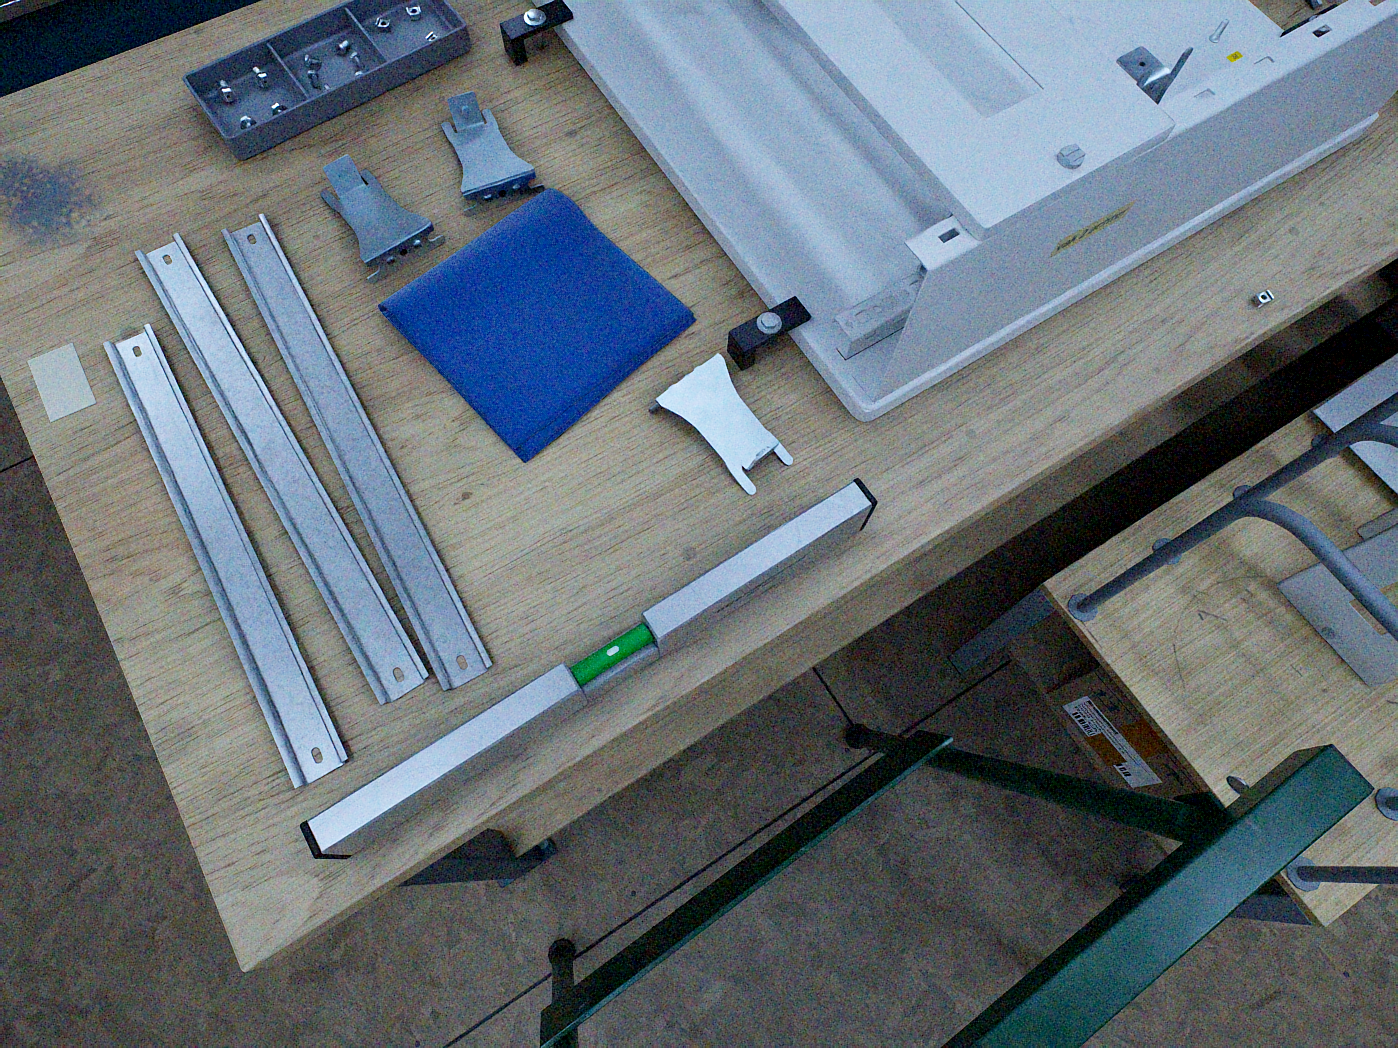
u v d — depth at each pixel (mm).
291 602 612
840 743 1424
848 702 1448
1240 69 565
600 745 580
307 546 626
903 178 729
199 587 615
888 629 1495
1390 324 1606
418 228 704
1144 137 529
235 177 747
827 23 560
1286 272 725
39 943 1307
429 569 621
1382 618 700
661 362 687
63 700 1434
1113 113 536
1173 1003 1297
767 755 1416
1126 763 1235
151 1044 1262
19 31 1549
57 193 736
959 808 1390
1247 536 1114
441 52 785
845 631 1258
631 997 1288
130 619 606
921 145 525
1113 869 1361
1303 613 1072
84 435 657
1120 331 703
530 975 1297
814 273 694
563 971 1178
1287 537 1114
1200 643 1062
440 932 1316
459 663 598
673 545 631
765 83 766
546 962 1303
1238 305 713
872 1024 1280
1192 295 716
